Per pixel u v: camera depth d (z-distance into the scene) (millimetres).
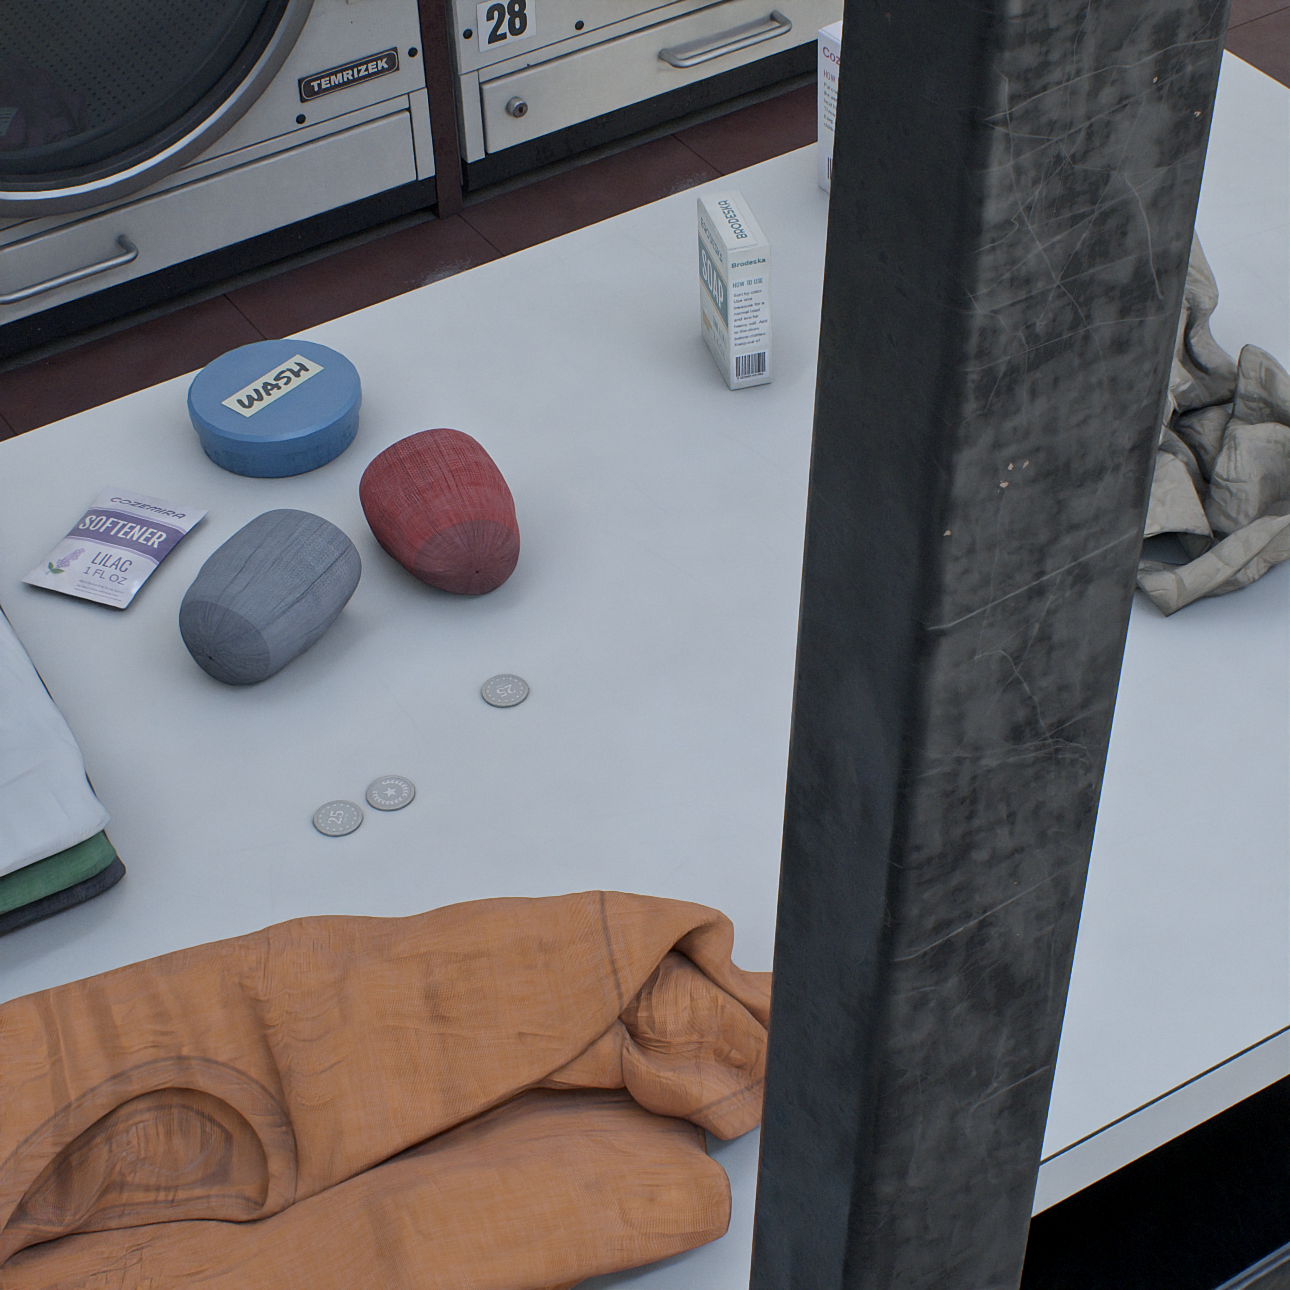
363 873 1390
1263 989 1311
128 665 1513
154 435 1667
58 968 1351
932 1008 445
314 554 1494
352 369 1654
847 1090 458
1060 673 415
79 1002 1268
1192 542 1527
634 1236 1167
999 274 361
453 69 3318
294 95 3202
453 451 1550
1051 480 389
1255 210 1801
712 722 1462
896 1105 455
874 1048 447
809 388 1677
